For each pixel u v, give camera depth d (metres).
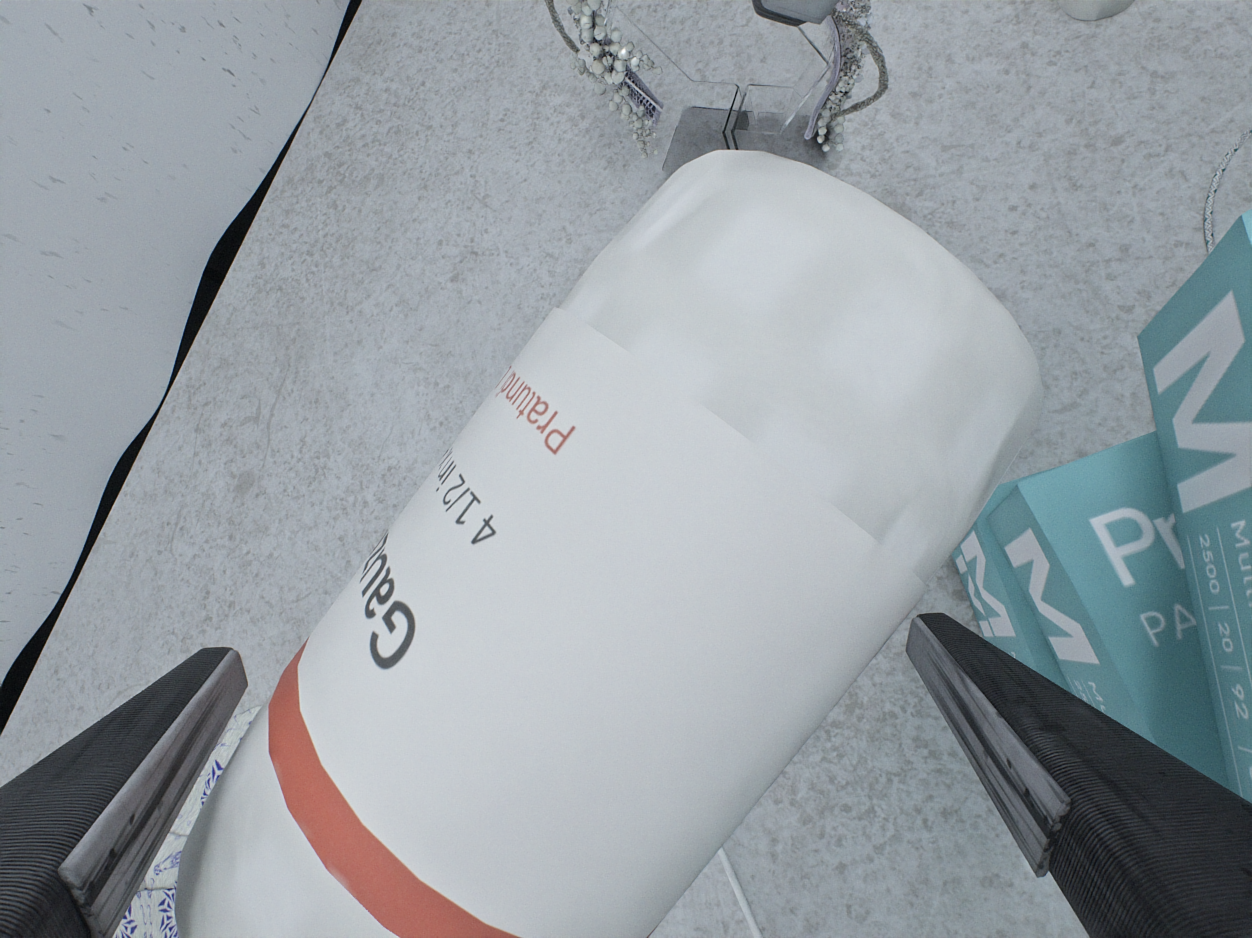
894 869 0.336
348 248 0.535
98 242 0.502
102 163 0.492
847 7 0.318
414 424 0.480
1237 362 0.143
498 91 0.524
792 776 0.359
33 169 0.459
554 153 0.495
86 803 0.067
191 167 0.536
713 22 0.478
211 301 0.737
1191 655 0.171
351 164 0.554
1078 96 0.391
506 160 0.507
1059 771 0.070
